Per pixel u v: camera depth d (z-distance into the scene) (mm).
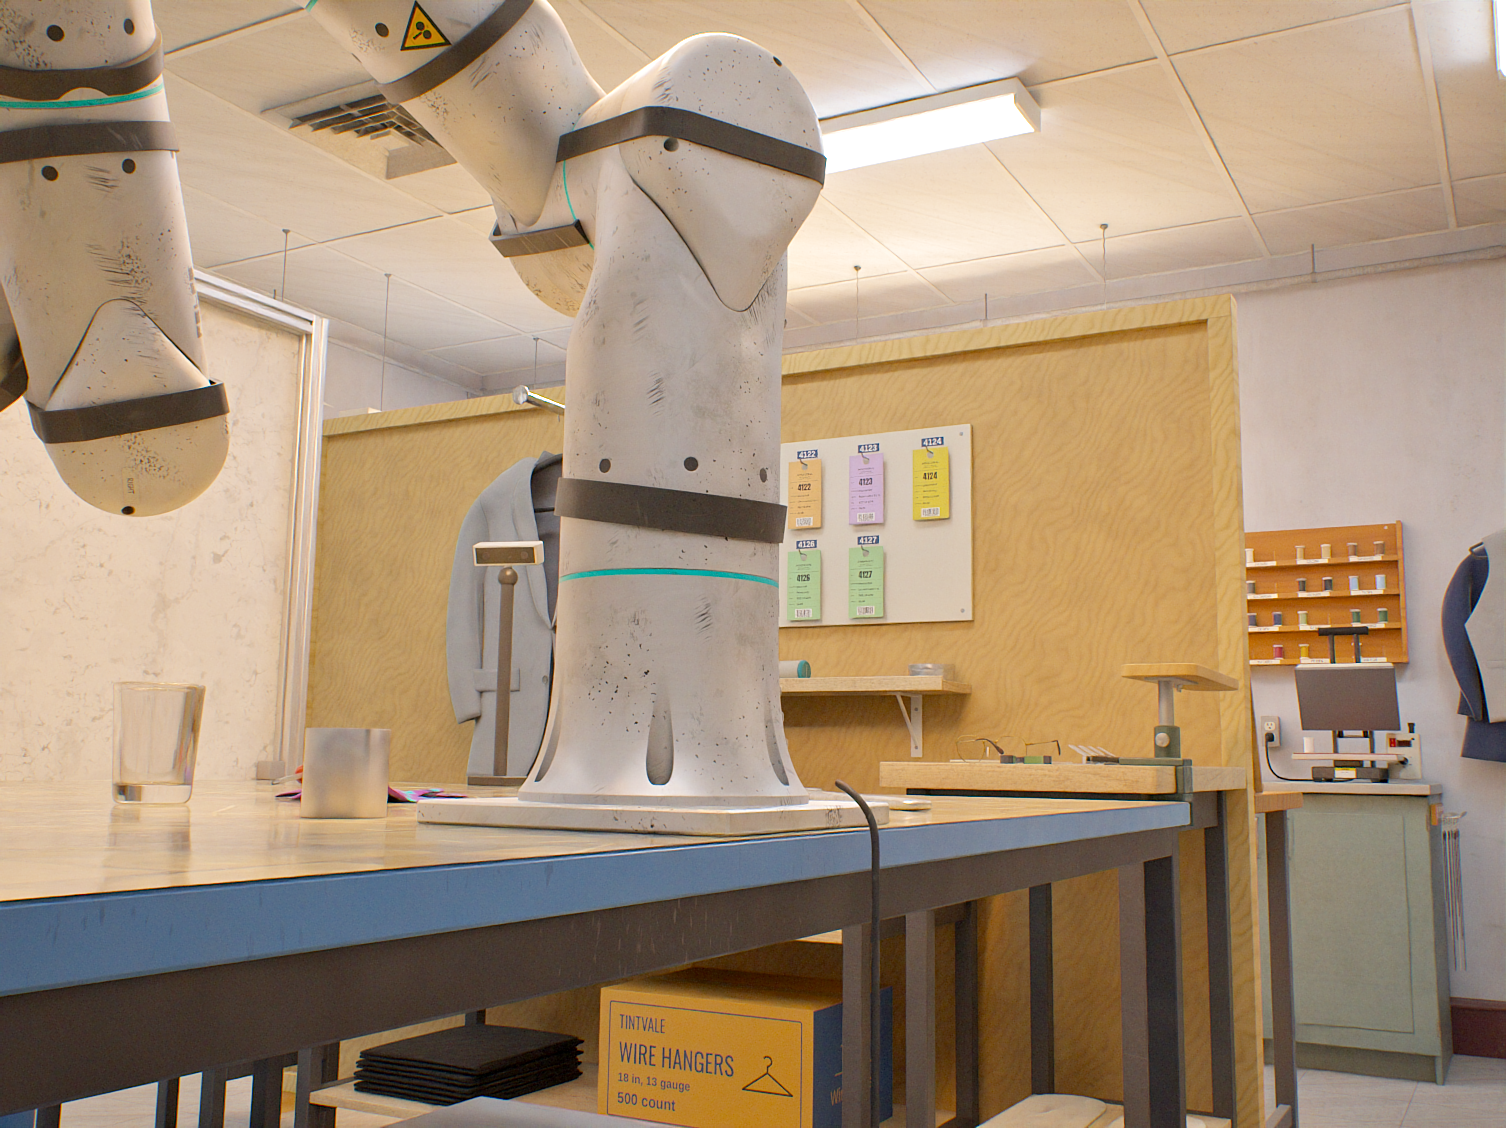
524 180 841
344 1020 439
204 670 1972
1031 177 4525
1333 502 4983
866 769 2971
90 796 1138
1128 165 4424
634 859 567
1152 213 4804
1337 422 5012
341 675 3719
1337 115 4066
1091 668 2772
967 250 5174
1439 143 4228
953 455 2958
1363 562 4868
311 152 4415
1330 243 5054
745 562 761
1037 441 2887
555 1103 2740
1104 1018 2672
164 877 401
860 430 3084
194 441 837
